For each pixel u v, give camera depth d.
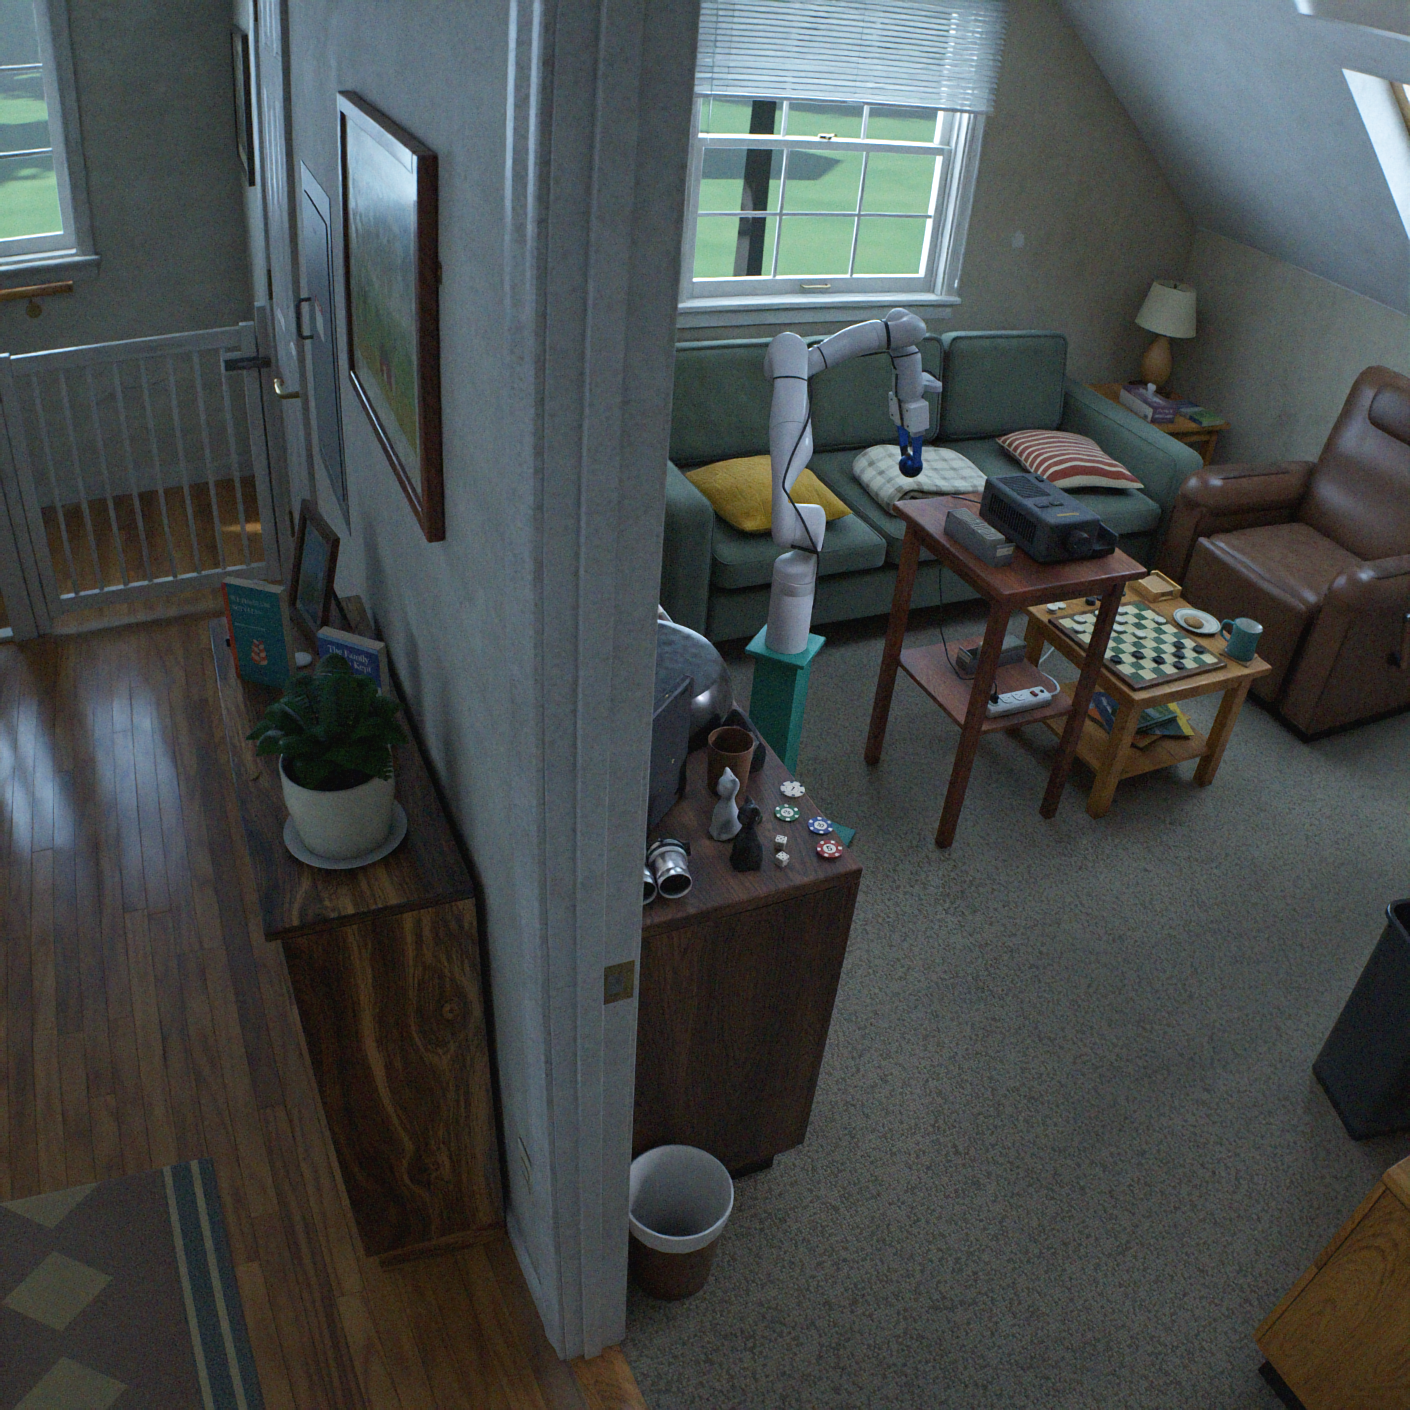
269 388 3.381
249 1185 2.062
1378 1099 2.278
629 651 1.078
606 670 1.065
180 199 3.786
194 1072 2.256
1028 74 3.805
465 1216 1.954
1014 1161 2.290
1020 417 4.269
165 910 2.602
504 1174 1.993
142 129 3.588
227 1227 1.982
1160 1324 1.997
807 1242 2.107
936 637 3.931
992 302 4.315
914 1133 2.331
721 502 3.464
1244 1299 2.042
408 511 1.556
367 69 1.378
